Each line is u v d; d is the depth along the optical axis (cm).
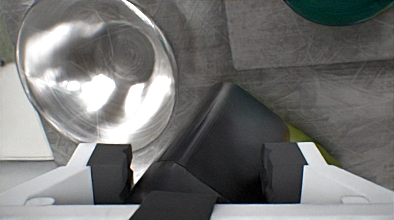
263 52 39.5
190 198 8.0
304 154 11.9
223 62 50.6
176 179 11.2
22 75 50.9
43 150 77.7
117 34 53.5
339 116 48.9
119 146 12.4
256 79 50.2
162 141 58.3
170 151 12.3
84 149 12.2
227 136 14.1
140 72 54.7
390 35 35.5
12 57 98.3
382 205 8.0
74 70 55.5
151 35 51.6
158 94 53.4
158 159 12.1
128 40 53.3
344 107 48.3
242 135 14.6
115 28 53.2
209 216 7.1
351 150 50.2
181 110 55.3
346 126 49.2
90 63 55.8
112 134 54.0
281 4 37.2
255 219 7.5
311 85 48.4
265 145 12.5
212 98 15.7
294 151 12.1
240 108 16.0
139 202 10.8
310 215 7.6
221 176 12.4
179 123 56.2
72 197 10.8
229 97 16.1
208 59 51.1
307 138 49.2
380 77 45.7
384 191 9.9
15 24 57.8
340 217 7.5
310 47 38.0
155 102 53.6
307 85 48.6
